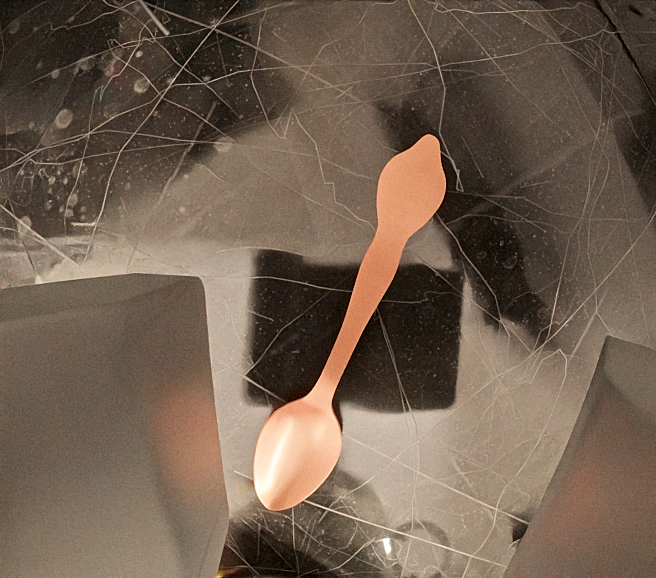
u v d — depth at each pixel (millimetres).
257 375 120
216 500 77
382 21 106
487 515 120
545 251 110
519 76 104
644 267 107
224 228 116
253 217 115
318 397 112
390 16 105
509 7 102
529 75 104
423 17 104
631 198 105
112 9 111
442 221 111
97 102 115
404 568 125
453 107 107
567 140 105
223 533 82
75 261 121
